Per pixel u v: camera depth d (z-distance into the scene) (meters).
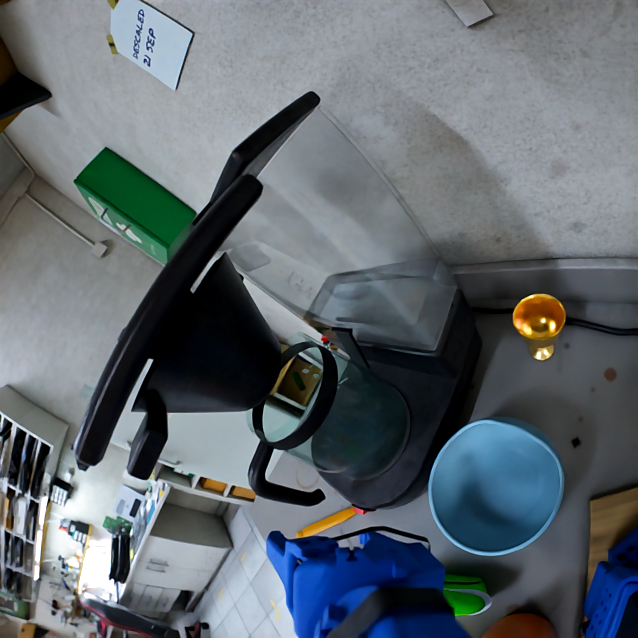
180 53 0.148
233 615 1.099
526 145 0.123
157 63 0.162
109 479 1.373
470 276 0.284
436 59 0.102
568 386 0.174
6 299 0.899
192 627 1.167
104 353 1.367
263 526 0.373
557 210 0.150
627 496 0.075
